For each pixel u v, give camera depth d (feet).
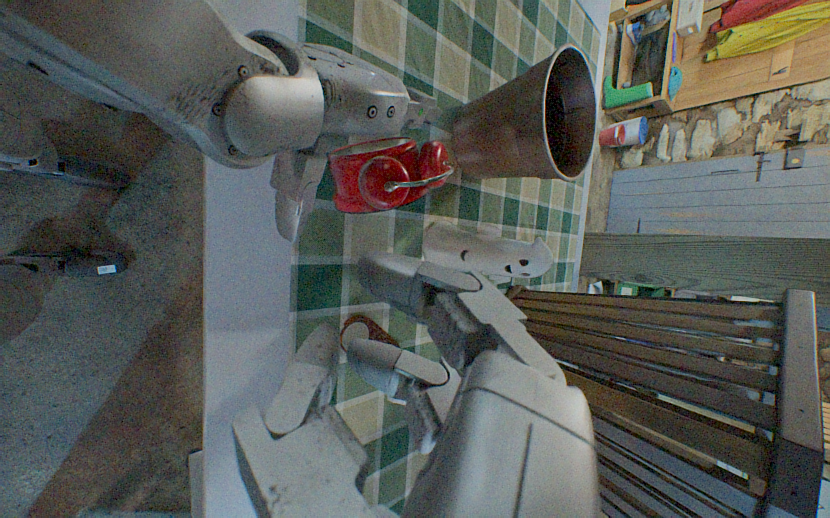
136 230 2.694
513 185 1.896
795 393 0.774
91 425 2.646
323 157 0.686
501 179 1.806
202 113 0.376
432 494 0.194
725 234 8.211
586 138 1.397
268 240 0.998
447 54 1.415
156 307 2.844
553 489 0.188
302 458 0.257
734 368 0.944
